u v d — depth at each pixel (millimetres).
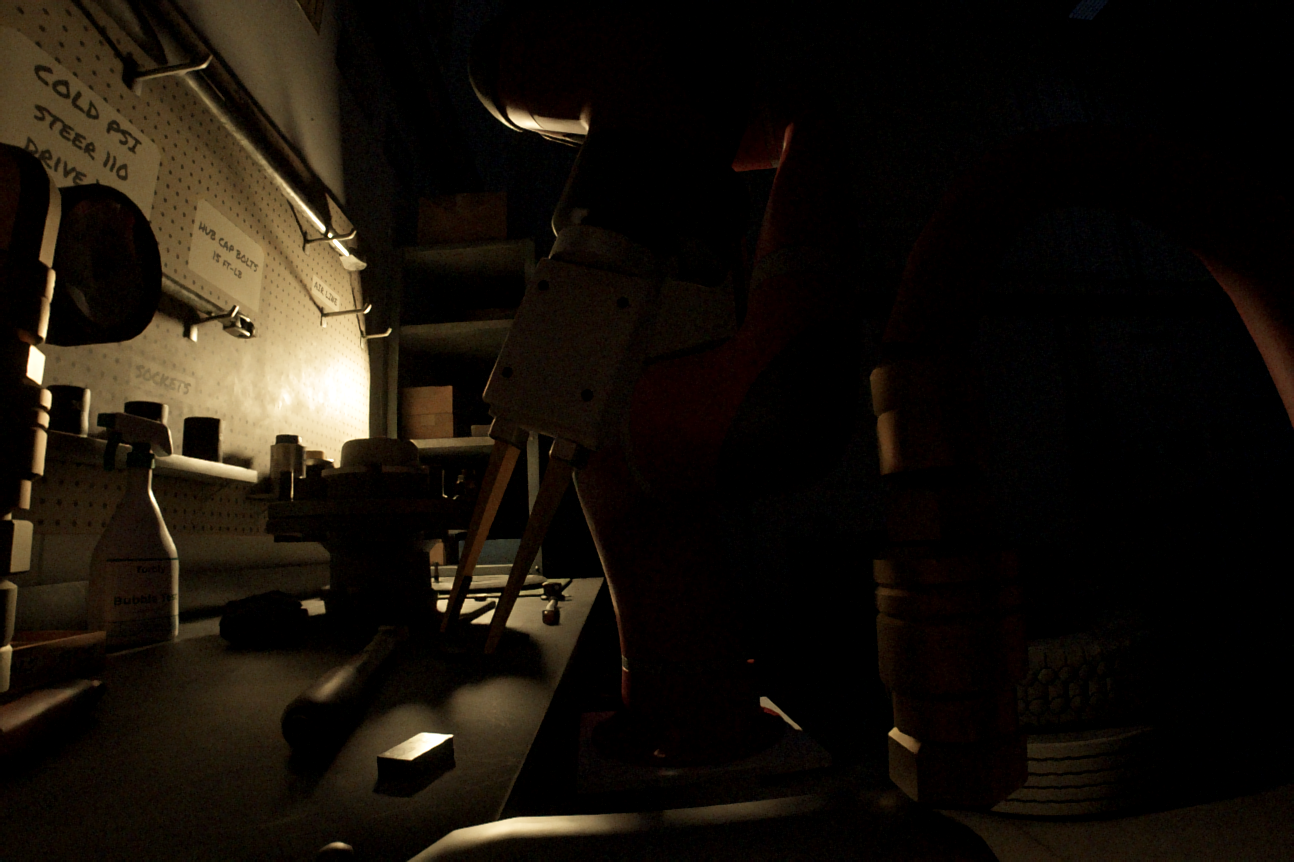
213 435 908
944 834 95
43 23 645
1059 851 1509
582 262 345
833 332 524
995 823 1729
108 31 739
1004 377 4905
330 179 1563
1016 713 99
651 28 355
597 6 5334
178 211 909
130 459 663
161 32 758
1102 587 4627
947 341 109
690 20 352
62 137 673
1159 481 4804
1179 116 6806
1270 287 90
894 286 4995
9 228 137
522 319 345
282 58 1270
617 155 334
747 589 4510
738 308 655
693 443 532
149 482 677
